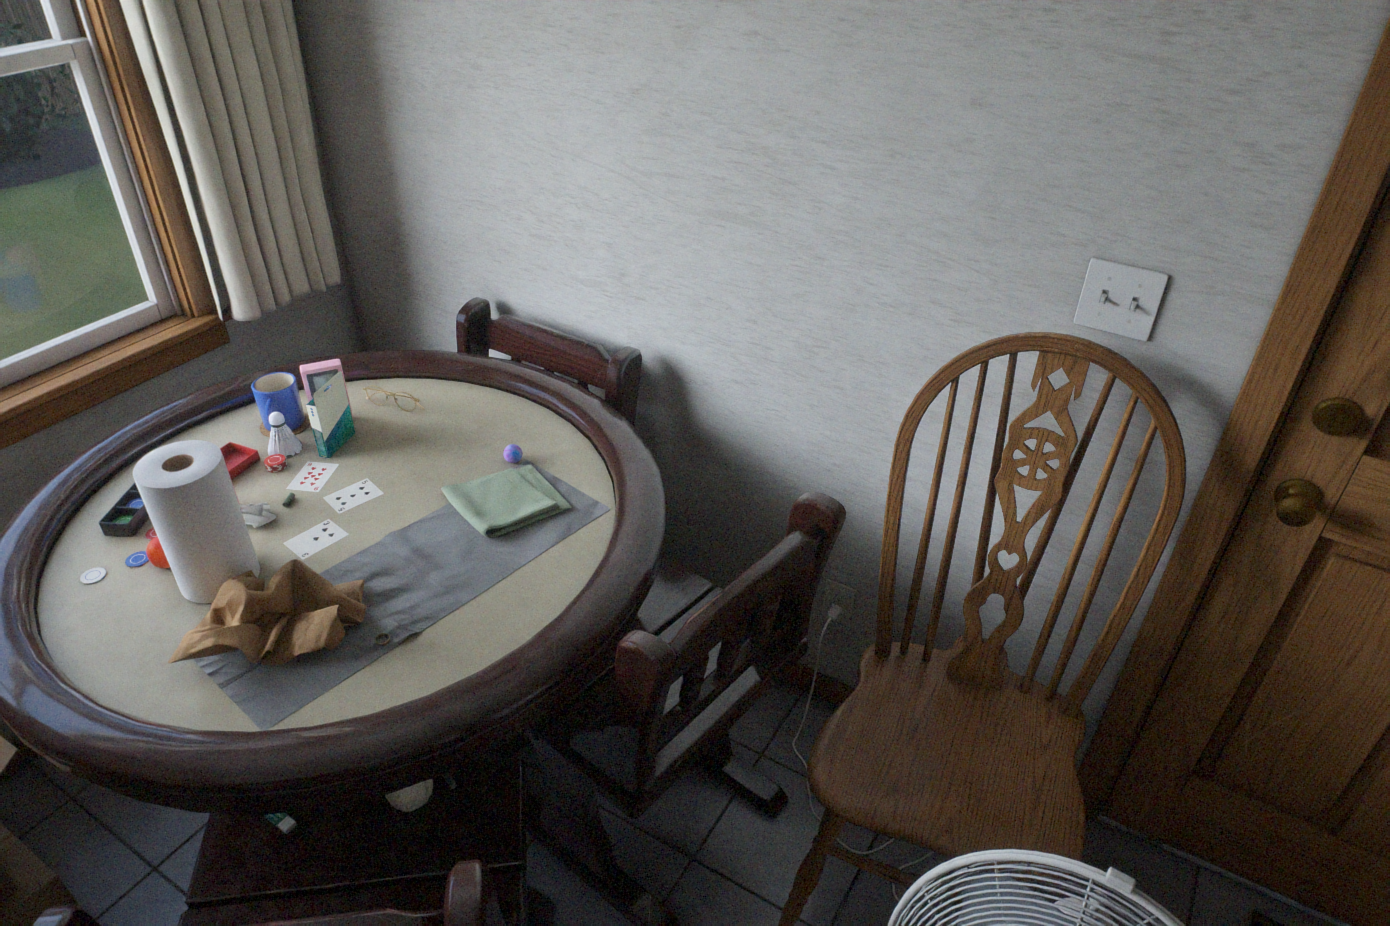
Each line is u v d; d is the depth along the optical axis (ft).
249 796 3.829
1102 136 4.356
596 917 5.893
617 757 4.726
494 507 5.388
